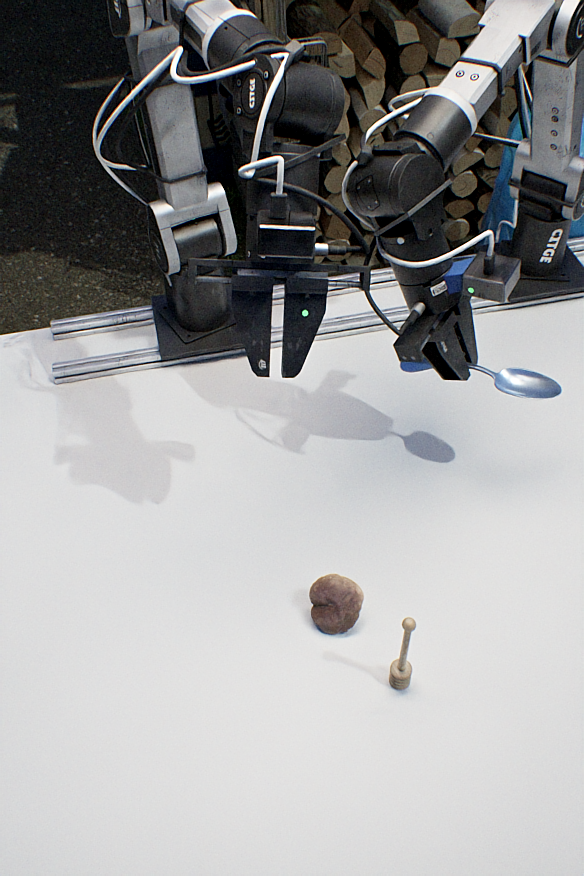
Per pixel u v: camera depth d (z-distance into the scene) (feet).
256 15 6.229
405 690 2.525
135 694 2.540
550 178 3.444
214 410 3.363
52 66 12.306
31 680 2.582
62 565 2.871
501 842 2.225
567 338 3.602
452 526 2.937
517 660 2.582
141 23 2.582
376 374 3.481
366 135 2.620
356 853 2.216
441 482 3.075
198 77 2.140
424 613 2.703
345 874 2.182
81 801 2.328
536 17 2.537
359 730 2.444
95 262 8.898
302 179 2.128
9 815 2.308
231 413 3.349
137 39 2.752
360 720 2.465
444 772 2.354
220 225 3.289
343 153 7.406
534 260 3.684
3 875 2.203
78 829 2.277
